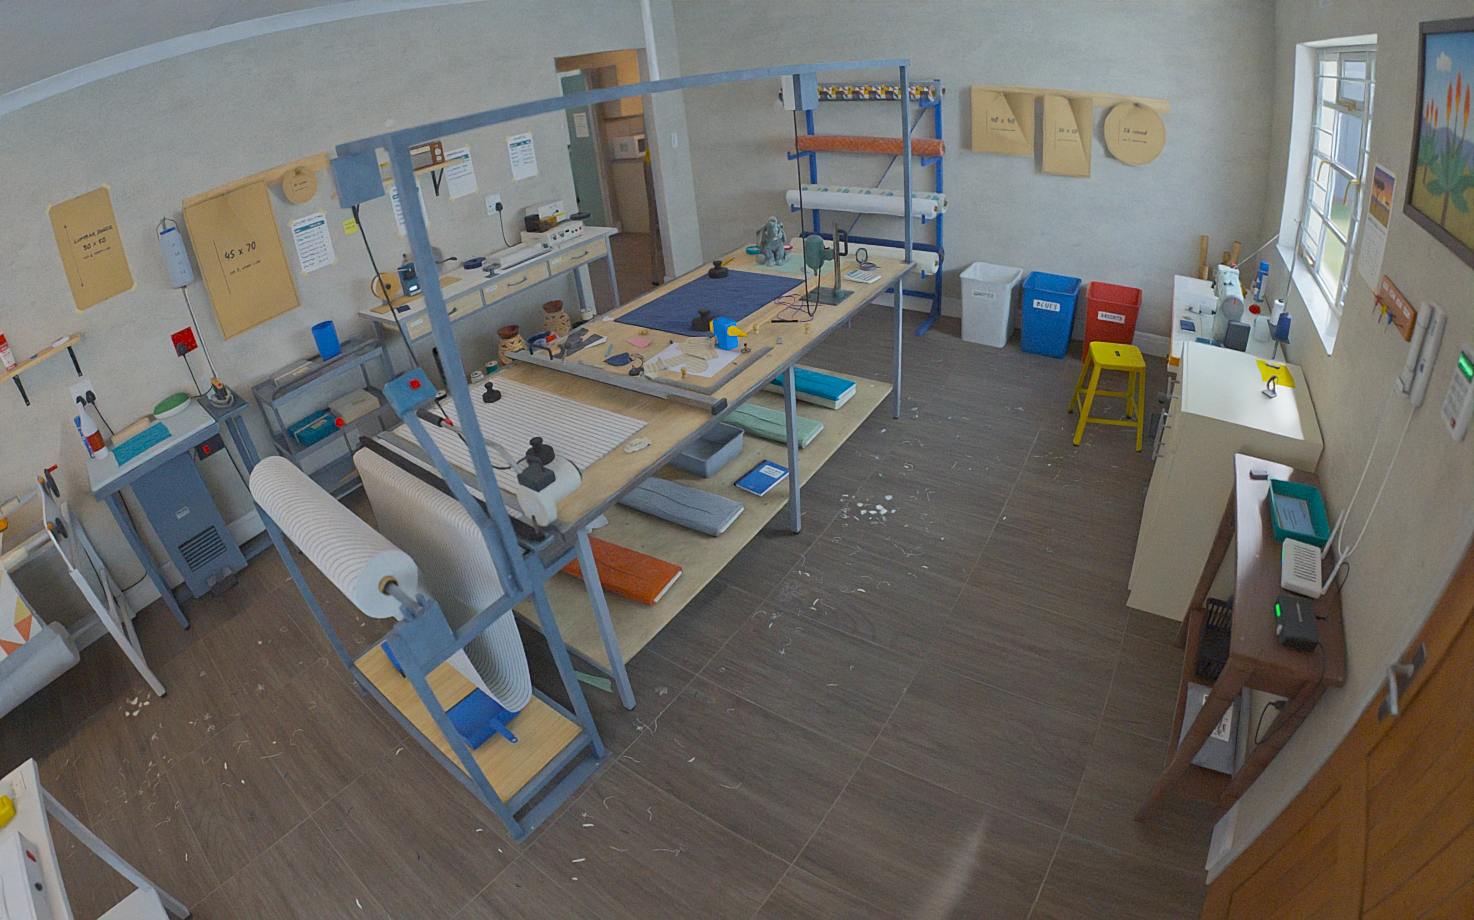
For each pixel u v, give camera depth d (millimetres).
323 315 3355
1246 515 1429
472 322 4203
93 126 2078
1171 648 1982
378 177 1525
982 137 3977
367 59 3147
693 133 5411
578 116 7652
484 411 2250
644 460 1885
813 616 2441
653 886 1570
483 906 1515
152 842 1548
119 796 1689
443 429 2168
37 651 1749
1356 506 1173
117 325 2418
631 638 2182
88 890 1301
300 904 1457
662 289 3184
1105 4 3129
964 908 1386
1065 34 3375
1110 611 2202
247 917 1381
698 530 2638
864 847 1608
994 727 1886
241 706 2161
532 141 4227
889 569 2608
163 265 2555
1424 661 655
